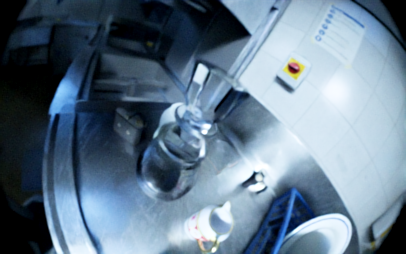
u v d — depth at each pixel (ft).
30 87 1.678
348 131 0.911
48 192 0.246
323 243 0.361
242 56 1.722
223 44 1.851
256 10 1.139
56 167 0.389
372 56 0.442
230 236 0.693
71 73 0.967
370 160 0.597
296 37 1.275
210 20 1.915
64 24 1.782
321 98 1.180
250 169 1.474
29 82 1.650
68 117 0.662
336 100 1.026
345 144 0.940
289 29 1.316
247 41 1.561
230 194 1.033
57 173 0.374
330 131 1.110
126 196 0.604
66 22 1.846
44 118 1.979
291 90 1.471
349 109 0.891
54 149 0.438
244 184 1.160
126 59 2.365
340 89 0.964
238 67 1.790
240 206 0.967
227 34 1.775
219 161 1.315
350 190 0.775
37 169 1.105
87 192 0.458
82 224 0.287
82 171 0.519
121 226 0.446
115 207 0.511
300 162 1.289
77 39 2.716
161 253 0.431
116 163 0.724
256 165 1.610
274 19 1.284
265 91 1.745
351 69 0.785
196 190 0.913
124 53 2.274
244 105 1.839
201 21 2.147
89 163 0.589
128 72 2.633
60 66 2.775
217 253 0.549
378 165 0.461
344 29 0.675
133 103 1.292
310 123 1.314
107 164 0.675
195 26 2.276
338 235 0.302
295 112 1.458
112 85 2.091
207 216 0.528
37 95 1.969
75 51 2.989
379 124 0.509
